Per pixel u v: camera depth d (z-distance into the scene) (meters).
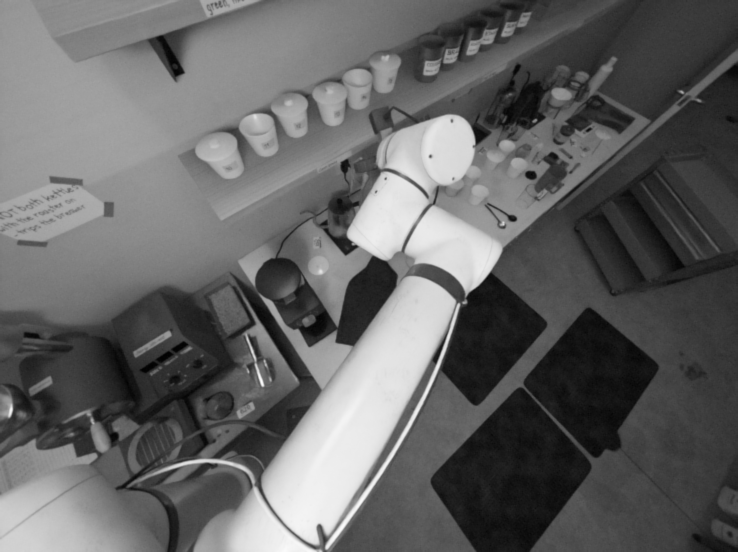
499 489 1.475
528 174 1.272
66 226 0.592
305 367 1.513
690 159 1.568
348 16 0.647
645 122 1.455
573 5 0.950
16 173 0.480
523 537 1.391
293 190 0.979
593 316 1.899
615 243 2.085
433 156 0.359
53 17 0.279
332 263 1.066
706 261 1.394
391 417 0.265
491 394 1.685
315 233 1.124
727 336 1.864
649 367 1.759
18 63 0.395
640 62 1.967
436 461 1.533
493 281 2.002
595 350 1.800
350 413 0.253
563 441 1.575
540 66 1.535
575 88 1.391
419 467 1.520
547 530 1.413
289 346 1.561
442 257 0.358
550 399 1.669
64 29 0.269
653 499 1.475
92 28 0.276
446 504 1.448
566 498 1.466
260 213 0.958
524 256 2.108
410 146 0.386
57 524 0.208
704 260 1.434
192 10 0.313
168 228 0.763
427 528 1.409
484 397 1.674
